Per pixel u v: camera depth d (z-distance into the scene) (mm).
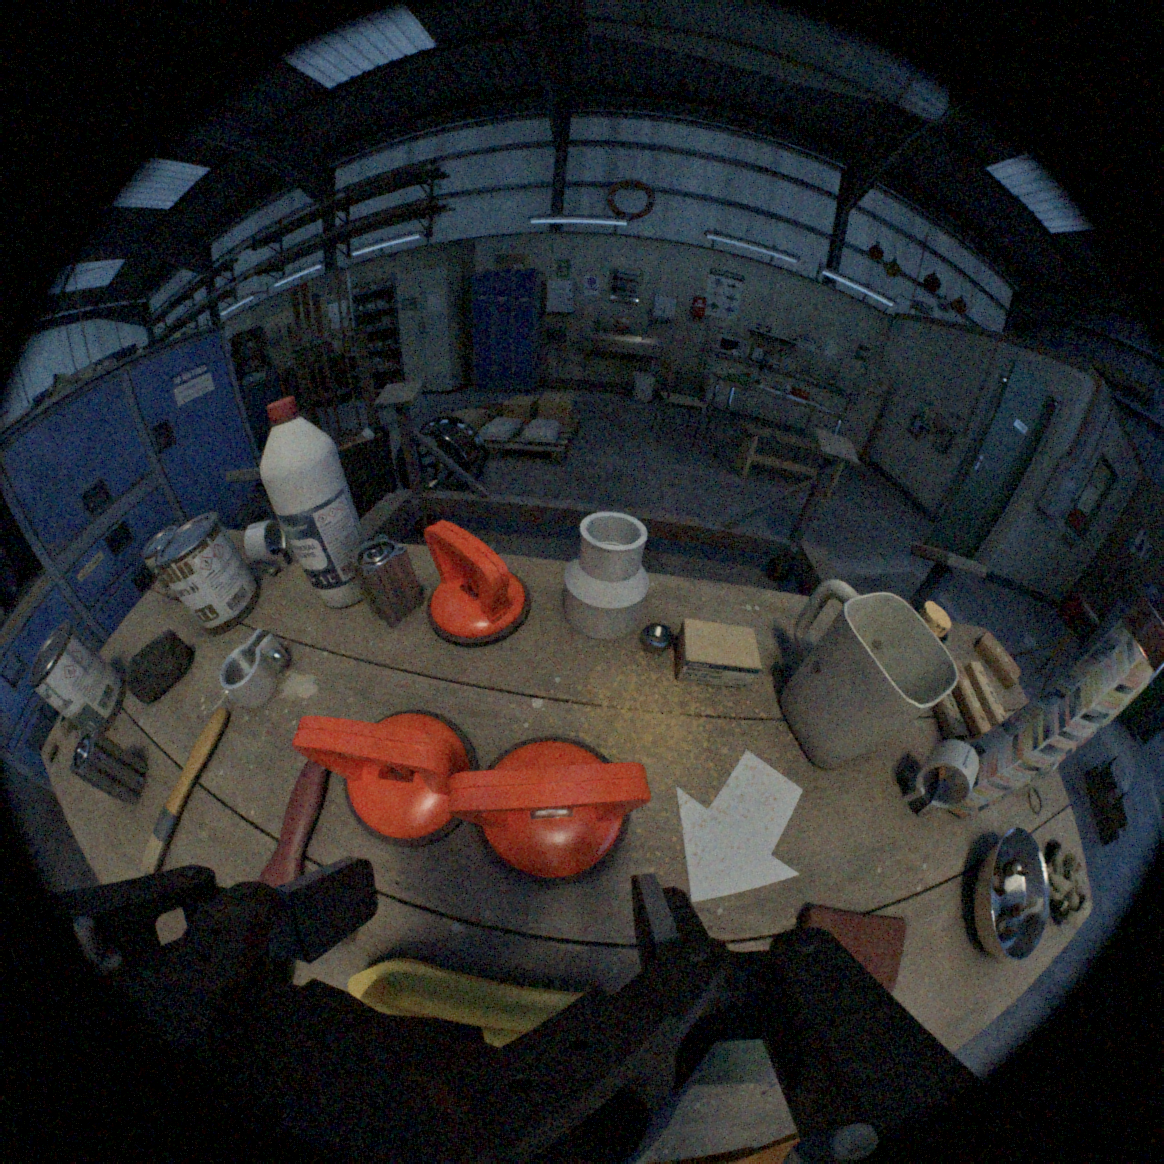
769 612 412
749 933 166
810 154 1629
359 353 2378
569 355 4391
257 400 2640
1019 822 168
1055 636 1692
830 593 283
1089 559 1539
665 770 266
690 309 3713
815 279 2973
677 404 4449
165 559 213
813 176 1937
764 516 2304
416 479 1559
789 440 2436
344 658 311
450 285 3365
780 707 313
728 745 283
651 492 2366
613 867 207
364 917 65
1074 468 1032
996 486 1770
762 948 155
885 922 138
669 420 3864
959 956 93
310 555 296
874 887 174
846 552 2103
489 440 2547
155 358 645
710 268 3241
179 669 235
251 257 2619
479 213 2959
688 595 422
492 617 337
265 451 225
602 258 3333
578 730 288
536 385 4544
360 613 357
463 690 305
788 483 2861
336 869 65
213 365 1063
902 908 152
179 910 79
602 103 1589
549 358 4441
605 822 214
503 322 3734
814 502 1408
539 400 2778
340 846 185
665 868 207
